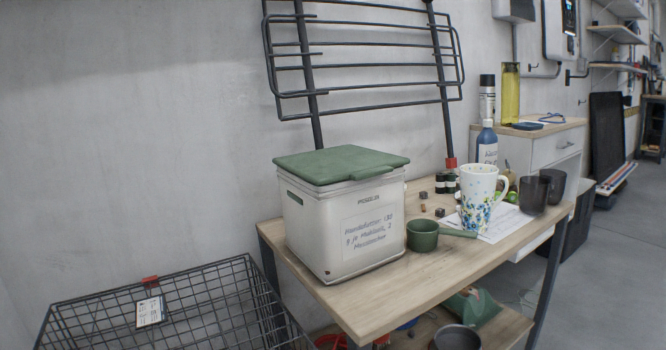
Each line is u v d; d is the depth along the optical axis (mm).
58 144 568
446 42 1076
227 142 770
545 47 1418
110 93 608
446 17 1054
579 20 1656
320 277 562
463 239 675
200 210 768
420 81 1047
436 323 998
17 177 529
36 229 567
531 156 1029
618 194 2316
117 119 627
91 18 550
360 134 966
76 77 562
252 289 887
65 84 552
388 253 607
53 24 510
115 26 581
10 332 498
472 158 1244
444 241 676
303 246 608
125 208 672
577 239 1587
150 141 675
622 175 2138
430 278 552
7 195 521
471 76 1180
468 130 1230
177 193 731
